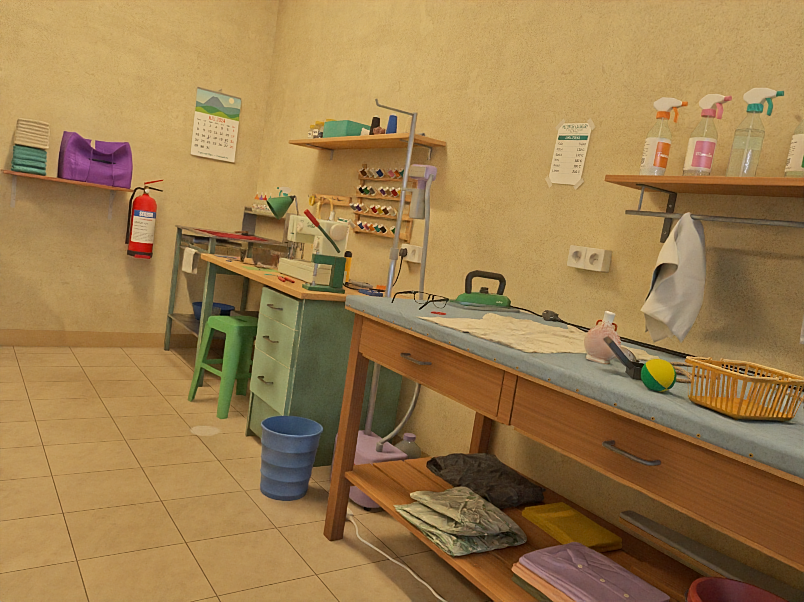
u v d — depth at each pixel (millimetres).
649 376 1230
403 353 1807
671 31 1961
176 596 1726
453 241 2750
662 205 1947
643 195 2003
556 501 2138
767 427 1082
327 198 3625
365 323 2028
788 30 1687
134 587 1739
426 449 2818
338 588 1871
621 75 2098
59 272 4000
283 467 2343
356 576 1948
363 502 2386
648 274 1972
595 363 1461
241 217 4580
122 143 4043
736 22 1800
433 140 2790
